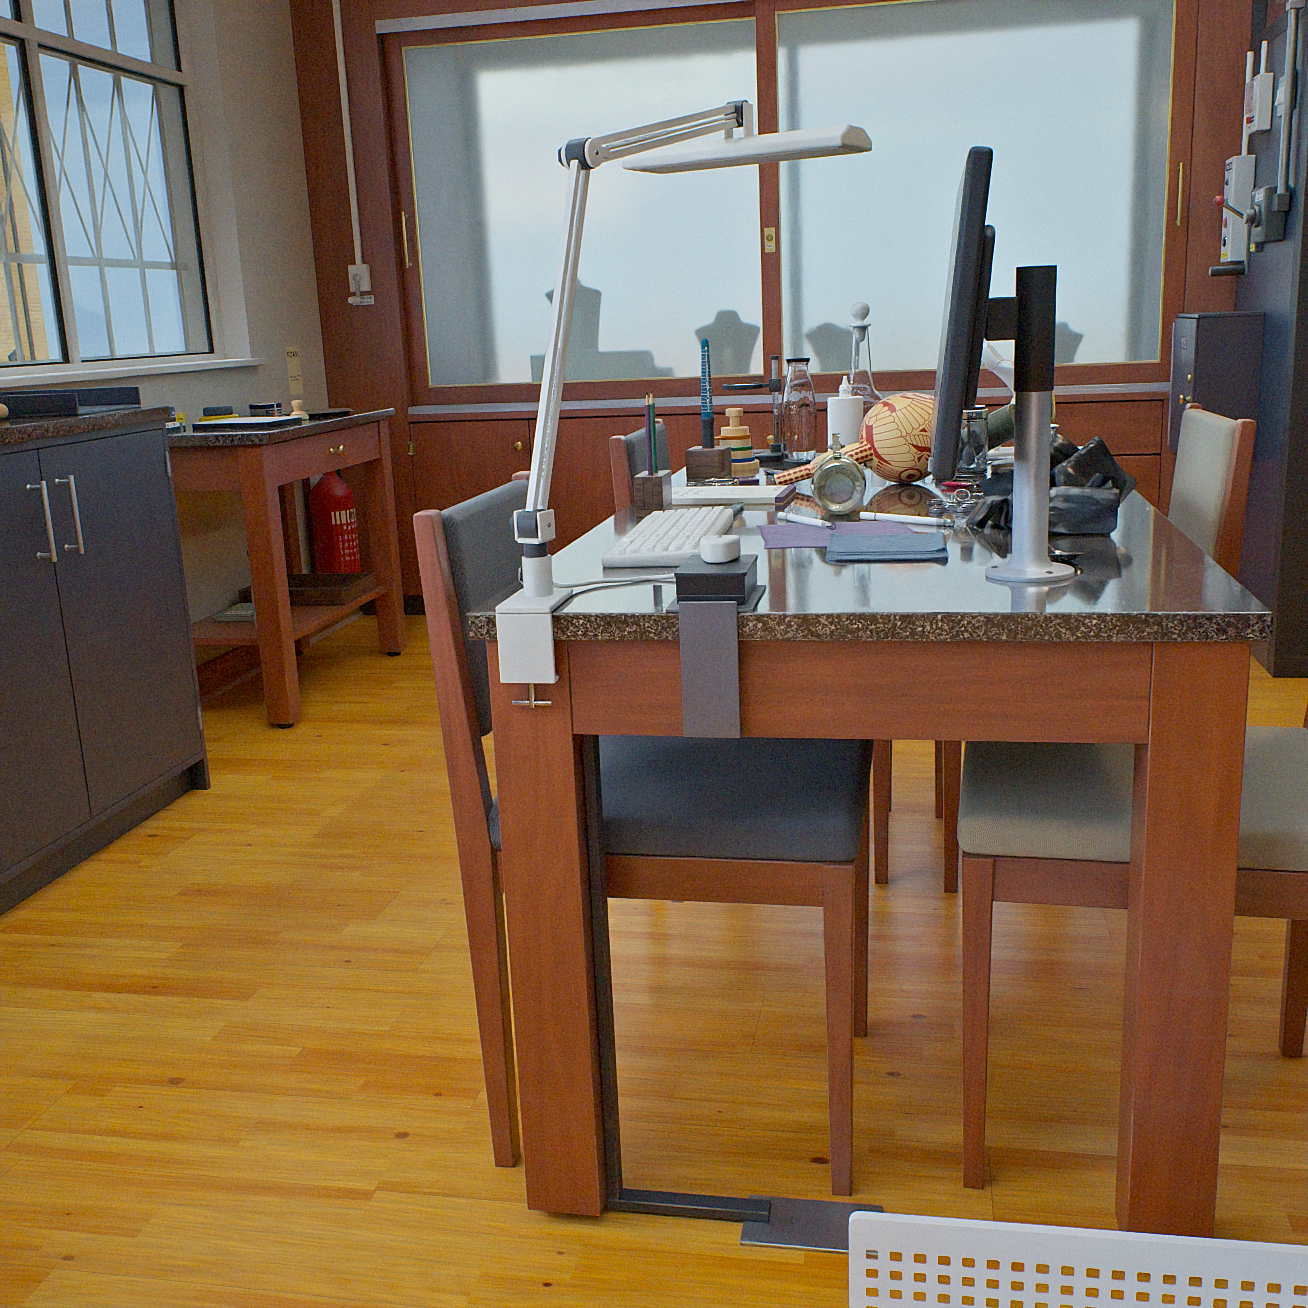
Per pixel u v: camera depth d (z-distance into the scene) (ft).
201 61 13.761
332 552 15.571
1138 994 4.712
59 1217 5.586
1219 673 4.402
